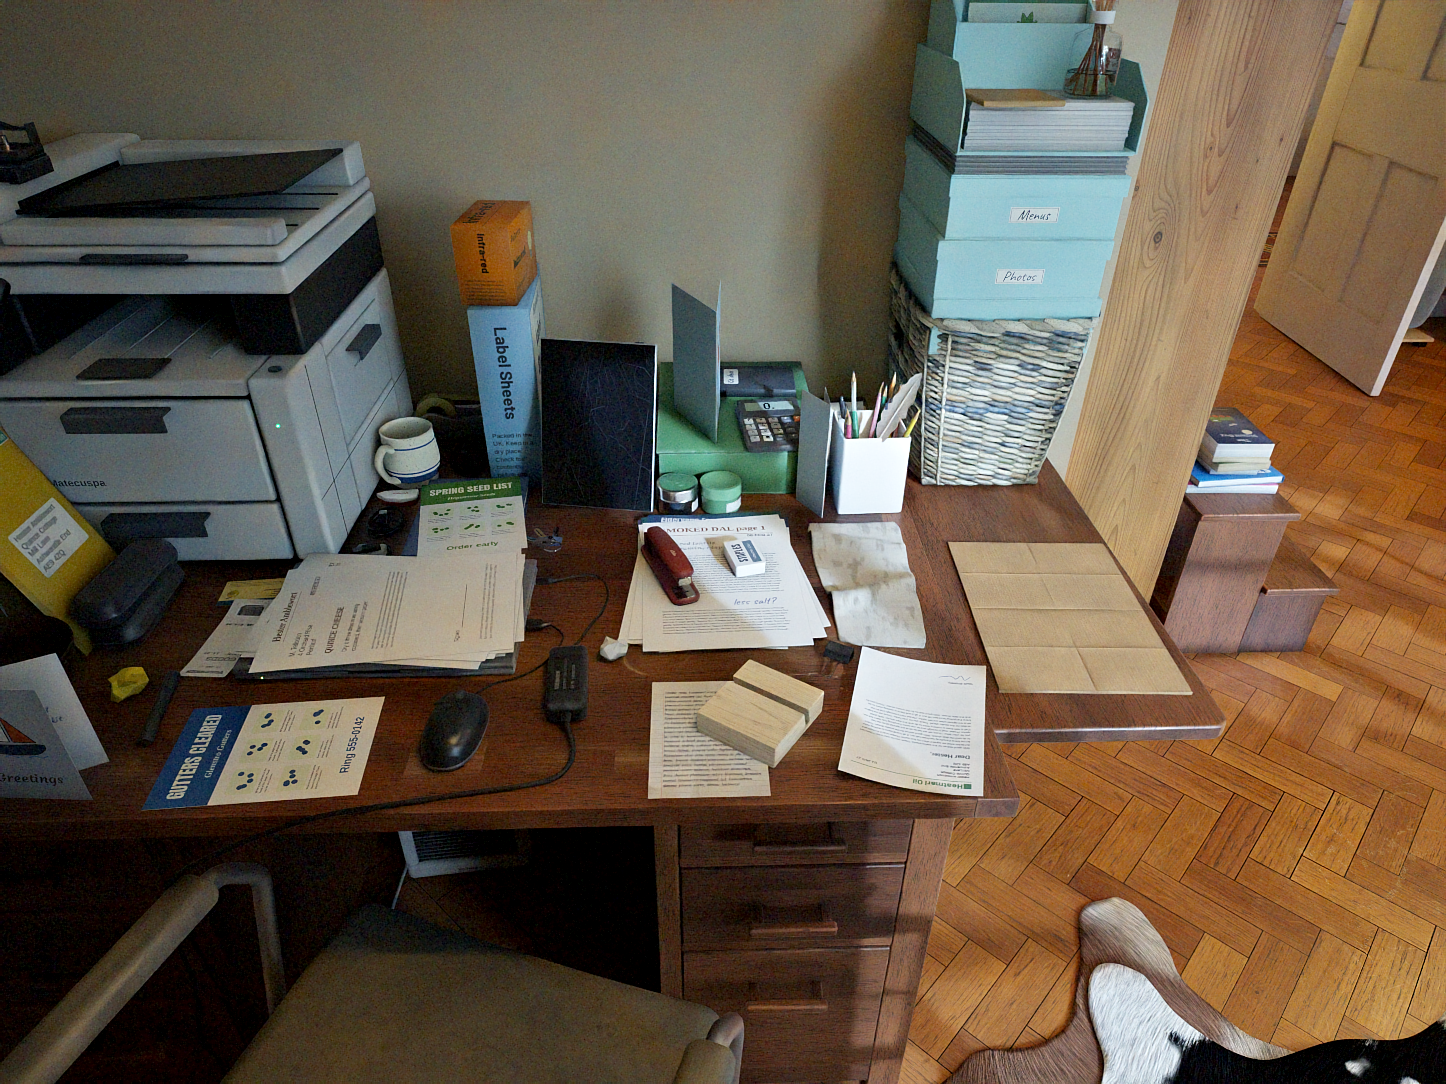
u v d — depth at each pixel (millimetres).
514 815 954
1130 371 1876
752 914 1181
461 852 1757
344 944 1143
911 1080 1480
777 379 1640
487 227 1282
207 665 1128
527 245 1395
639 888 1770
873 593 1248
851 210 1624
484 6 1435
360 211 1416
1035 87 1351
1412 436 3404
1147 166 1660
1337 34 6499
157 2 1416
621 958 1650
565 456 1406
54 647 1098
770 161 1575
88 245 1129
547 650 1160
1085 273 1372
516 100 1508
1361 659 2352
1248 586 2251
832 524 1409
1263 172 1673
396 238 1620
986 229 1335
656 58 1483
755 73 1500
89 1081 1359
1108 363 1865
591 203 1601
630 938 1683
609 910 1730
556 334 1726
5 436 1126
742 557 1286
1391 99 3574
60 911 1152
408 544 1314
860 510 1433
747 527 1385
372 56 1466
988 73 1337
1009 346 1414
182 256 1124
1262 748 2094
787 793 972
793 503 1462
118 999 880
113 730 1037
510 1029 1065
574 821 962
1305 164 4139
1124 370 1874
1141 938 1689
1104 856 1843
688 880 1160
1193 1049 1518
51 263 1144
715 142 1555
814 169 1584
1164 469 2005
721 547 1339
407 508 1438
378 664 1105
